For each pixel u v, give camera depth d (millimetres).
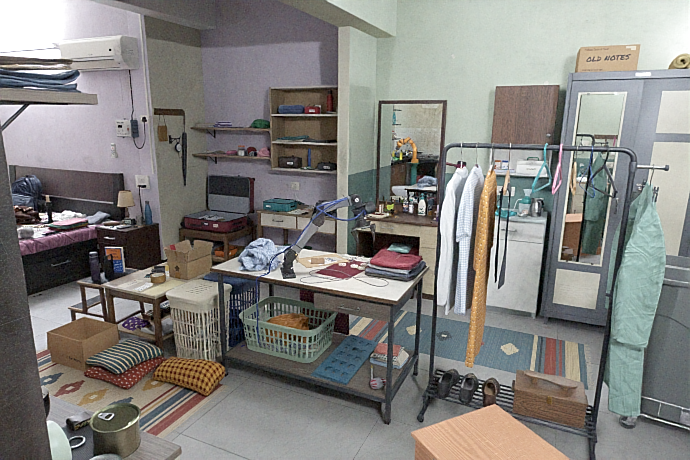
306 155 4997
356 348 3020
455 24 4103
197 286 3124
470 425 1817
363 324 3765
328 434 2444
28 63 743
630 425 2510
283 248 3236
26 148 5756
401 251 4240
